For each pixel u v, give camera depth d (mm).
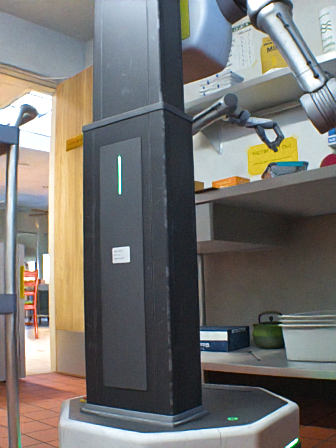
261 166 2528
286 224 2256
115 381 1002
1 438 1658
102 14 1159
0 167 8189
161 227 975
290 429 1008
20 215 12553
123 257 1020
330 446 1473
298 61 1077
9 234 974
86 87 3213
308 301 2285
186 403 962
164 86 1044
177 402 938
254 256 2519
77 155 3213
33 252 12803
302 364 1649
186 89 2943
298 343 1723
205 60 1203
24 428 1807
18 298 2989
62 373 3155
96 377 1037
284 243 2223
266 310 2442
